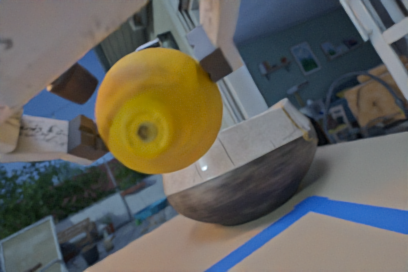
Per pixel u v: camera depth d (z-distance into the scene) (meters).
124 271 0.455
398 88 2.166
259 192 0.317
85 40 0.053
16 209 10.672
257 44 4.469
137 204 6.976
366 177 0.326
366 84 2.433
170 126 0.059
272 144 0.317
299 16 4.558
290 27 4.735
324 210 0.295
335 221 0.259
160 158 0.064
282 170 0.317
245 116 1.693
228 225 0.406
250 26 3.869
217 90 0.096
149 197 7.091
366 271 0.175
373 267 0.176
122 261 0.530
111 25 0.052
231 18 0.069
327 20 4.997
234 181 0.310
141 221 5.825
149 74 0.069
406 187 0.254
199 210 0.345
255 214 0.360
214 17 0.070
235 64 0.086
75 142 0.097
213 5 0.068
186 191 0.346
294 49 4.622
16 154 0.086
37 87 0.059
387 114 2.368
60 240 6.082
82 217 6.593
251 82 1.725
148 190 7.128
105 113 0.073
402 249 0.178
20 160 0.090
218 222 0.376
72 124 0.104
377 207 0.245
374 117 2.507
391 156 0.352
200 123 0.072
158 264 0.401
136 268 0.437
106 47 3.083
